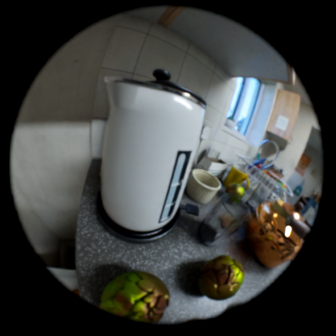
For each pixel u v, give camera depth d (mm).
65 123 211
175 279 99
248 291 63
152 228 139
